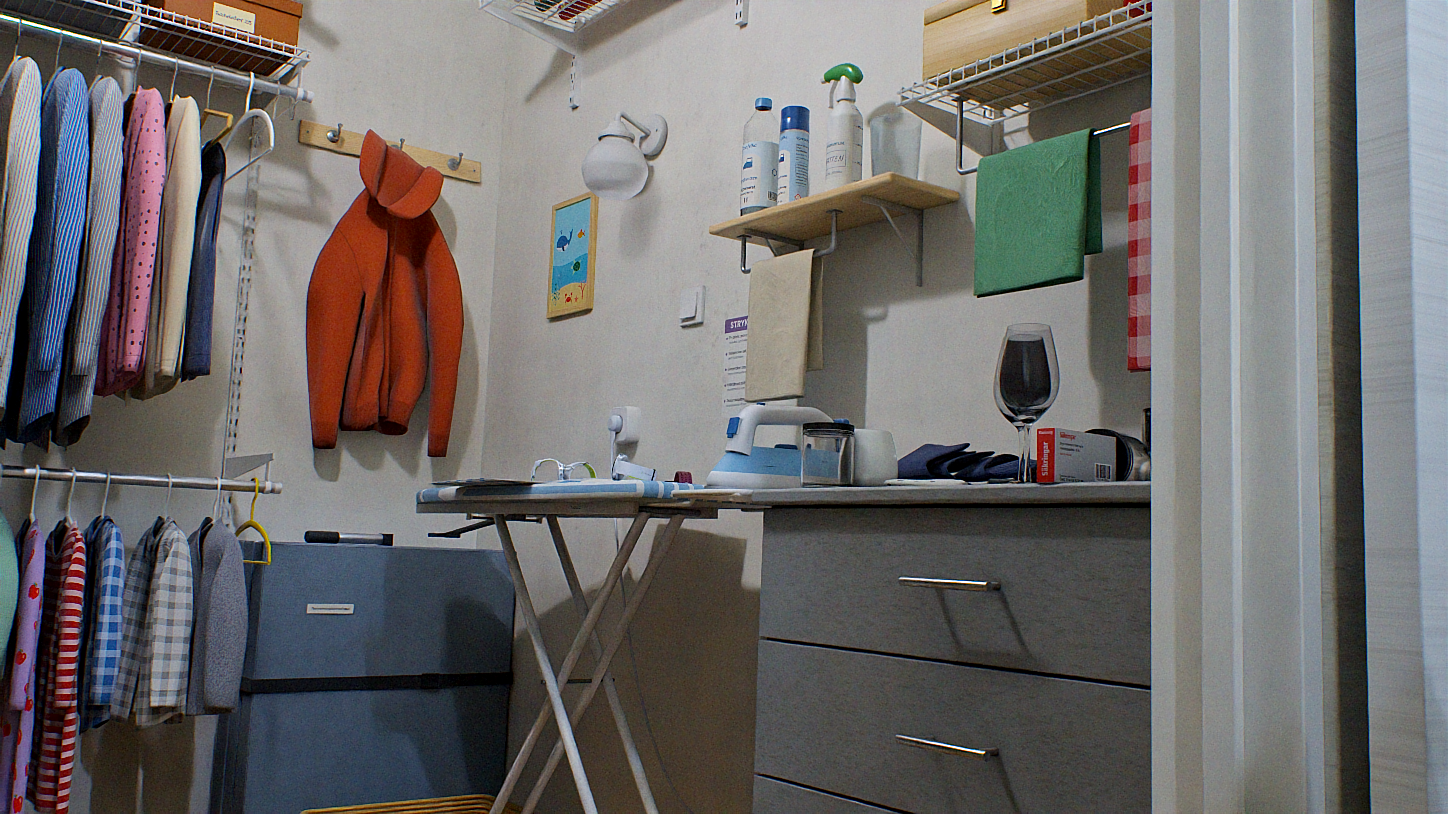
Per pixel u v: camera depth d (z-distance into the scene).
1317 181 0.948
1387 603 0.857
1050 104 2.002
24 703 2.347
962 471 1.883
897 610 1.579
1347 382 0.937
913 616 1.556
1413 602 0.842
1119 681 1.316
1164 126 1.029
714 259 2.727
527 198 3.455
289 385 3.206
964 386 2.117
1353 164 0.966
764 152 2.444
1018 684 1.418
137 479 2.652
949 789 1.482
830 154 2.266
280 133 3.237
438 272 3.360
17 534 2.608
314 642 2.934
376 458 3.330
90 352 2.354
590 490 2.118
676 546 2.729
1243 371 0.951
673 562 2.731
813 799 1.664
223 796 2.928
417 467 3.398
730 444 1.964
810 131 2.512
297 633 2.912
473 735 3.157
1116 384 1.878
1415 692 0.835
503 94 3.636
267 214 3.203
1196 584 0.964
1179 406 0.991
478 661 3.179
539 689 3.129
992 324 2.082
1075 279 1.767
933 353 2.181
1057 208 1.785
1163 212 1.021
